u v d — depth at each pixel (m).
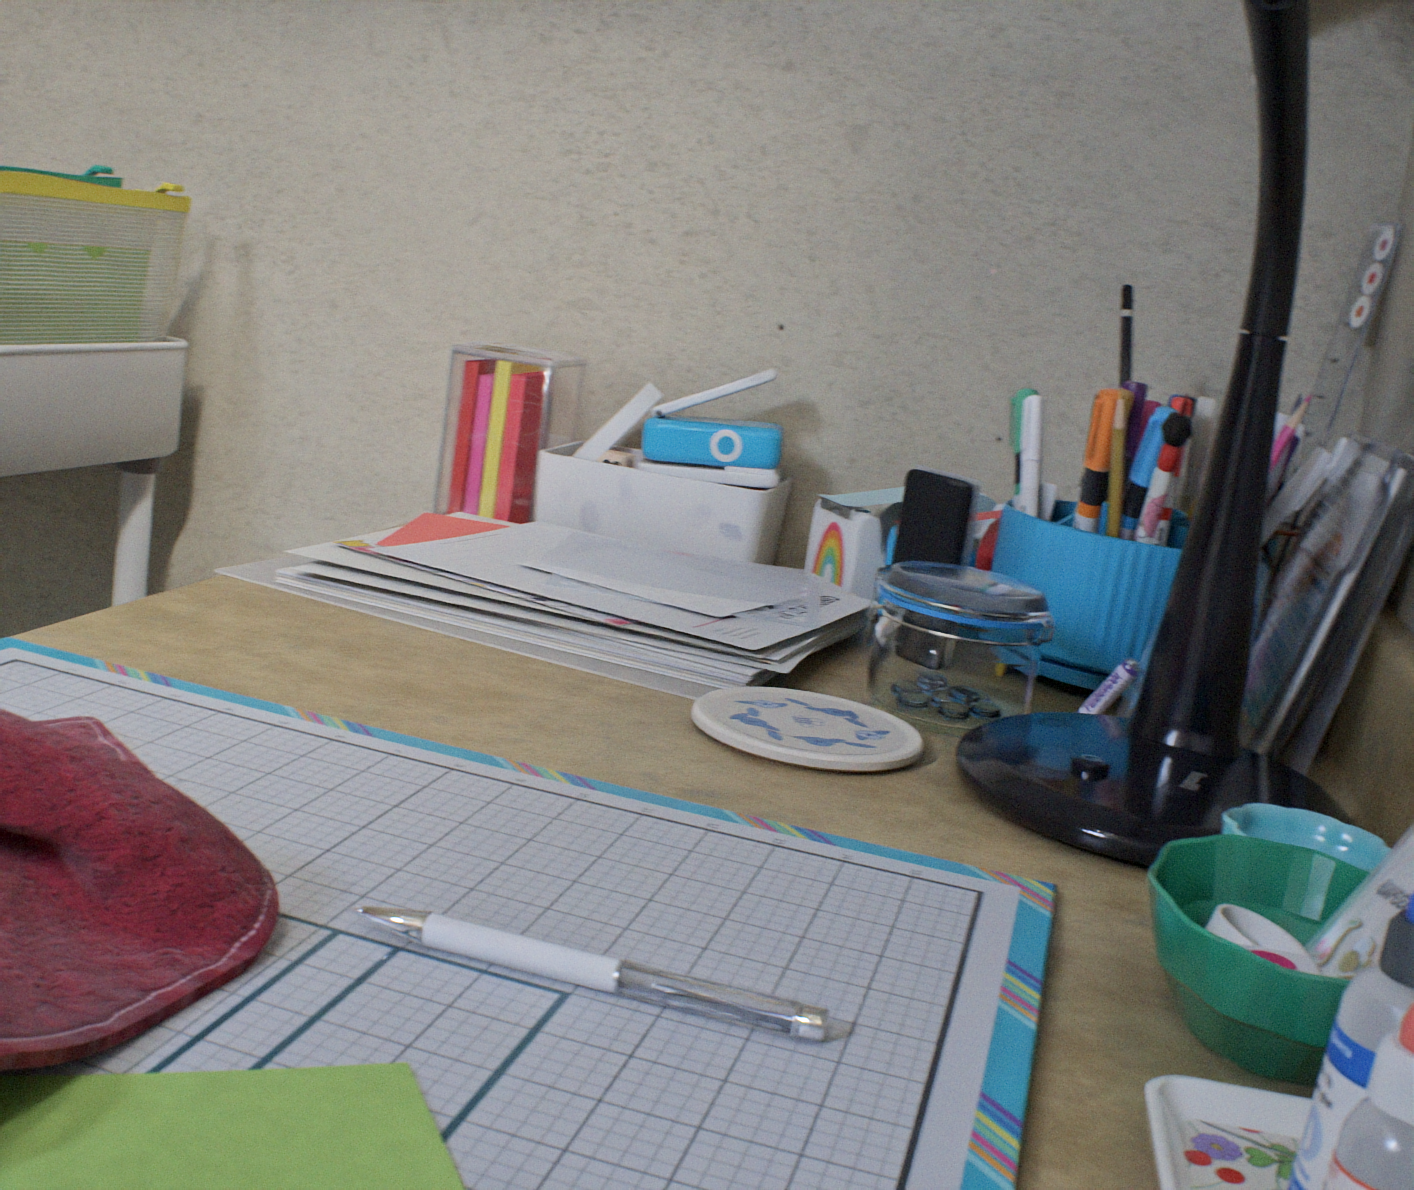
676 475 1.063
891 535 1.003
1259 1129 0.411
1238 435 0.713
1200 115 1.036
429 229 1.184
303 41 1.184
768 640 0.821
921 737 0.768
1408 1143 0.310
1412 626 0.777
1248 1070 0.456
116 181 1.150
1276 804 0.667
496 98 1.155
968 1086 0.415
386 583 0.856
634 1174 0.351
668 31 1.116
